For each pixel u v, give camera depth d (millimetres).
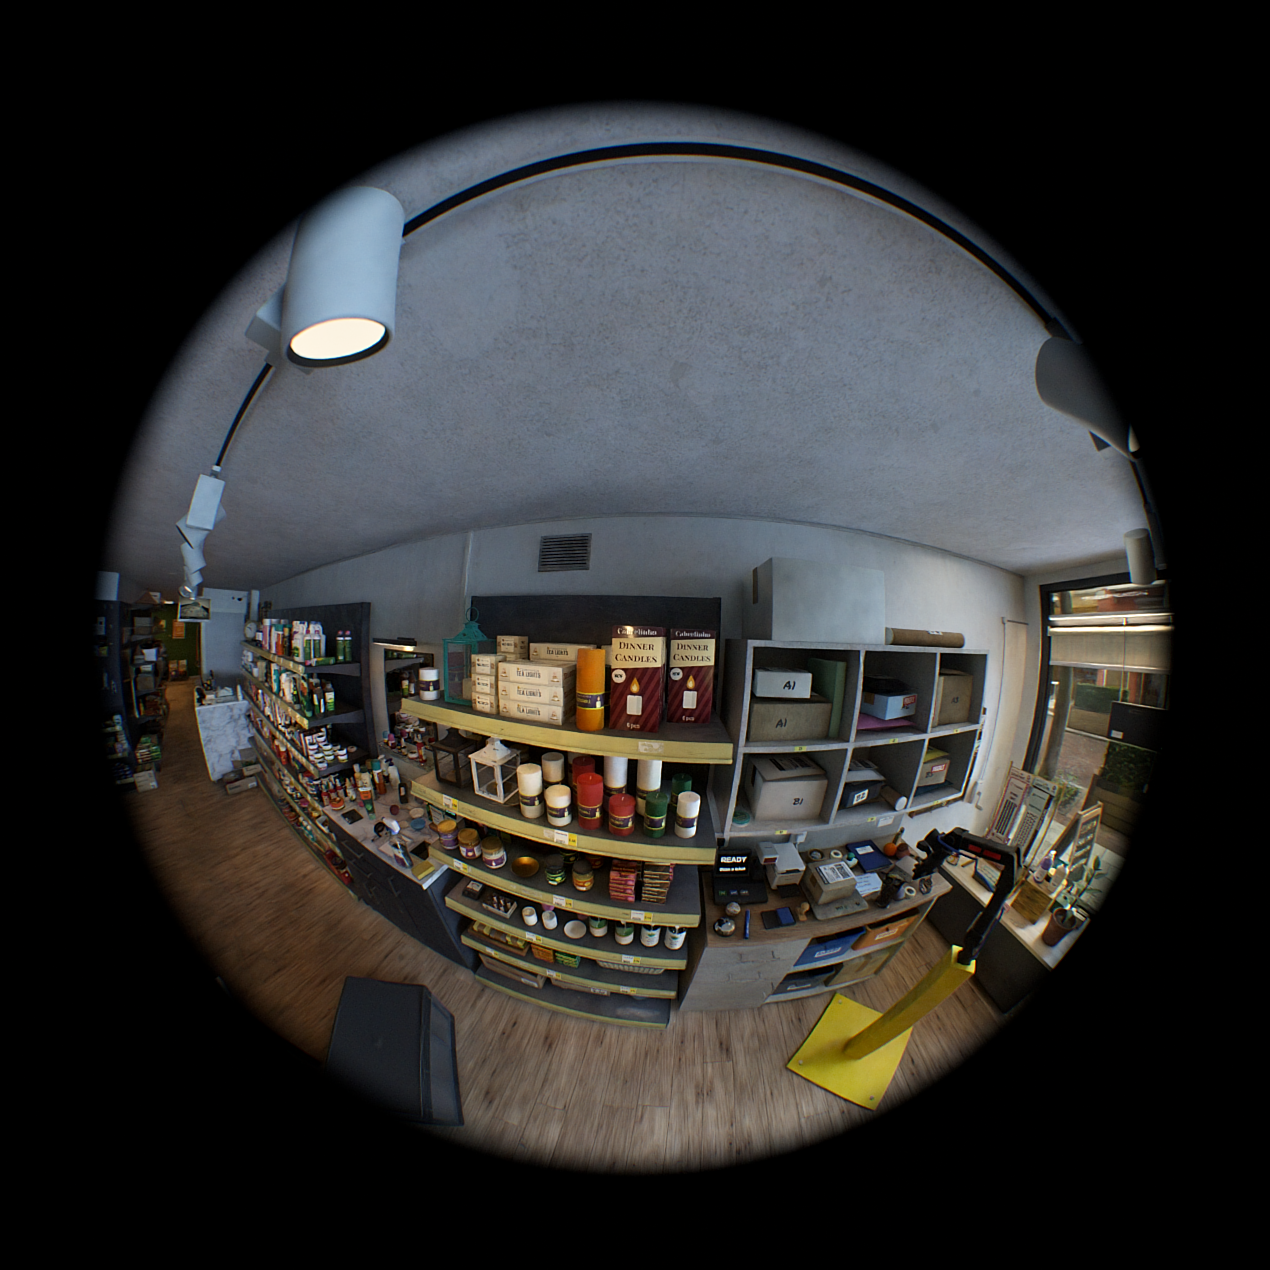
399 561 1275
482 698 697
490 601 1050
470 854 695
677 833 618
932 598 871
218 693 944
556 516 1108
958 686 631
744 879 817
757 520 1002
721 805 810
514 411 473
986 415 174
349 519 834
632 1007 595
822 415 408
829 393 342
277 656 924
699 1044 398
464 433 517
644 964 558
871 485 602
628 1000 635
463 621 1182
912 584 892
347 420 332
